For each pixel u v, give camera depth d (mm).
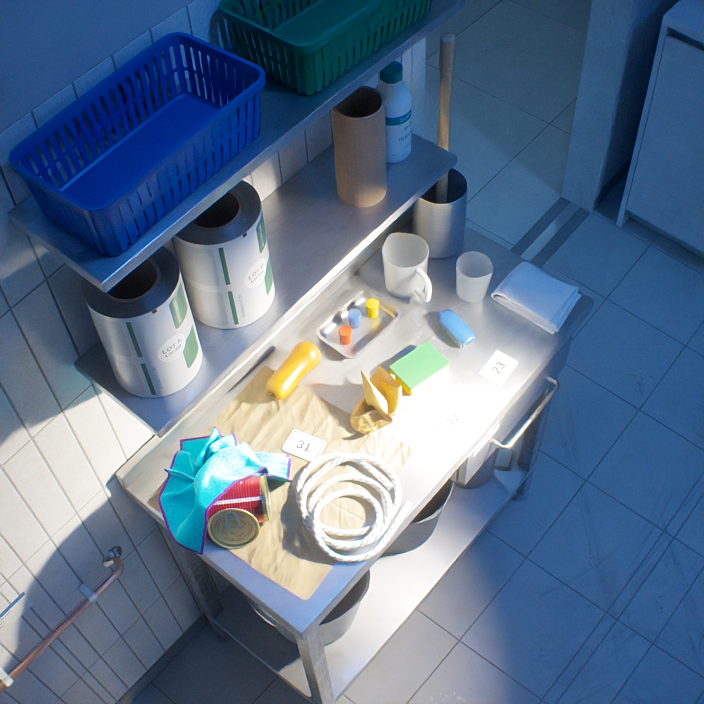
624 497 2674
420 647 2448
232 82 1260
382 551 1722
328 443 1825
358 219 1654
